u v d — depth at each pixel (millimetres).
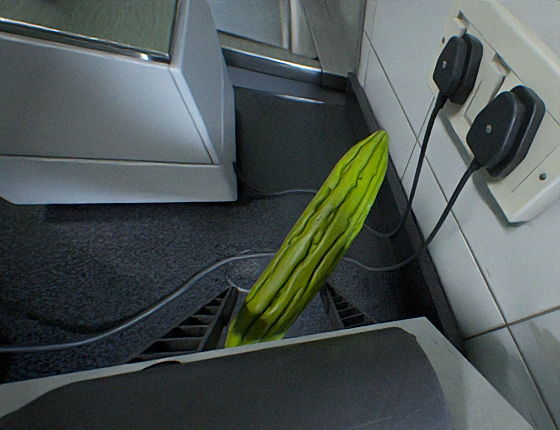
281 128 447
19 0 157
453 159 284
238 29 861
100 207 276
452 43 183
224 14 820
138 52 178
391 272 380
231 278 290
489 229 247
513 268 226
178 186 277
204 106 239
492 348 267
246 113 433
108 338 226
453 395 64
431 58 296
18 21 150
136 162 240
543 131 152
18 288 220
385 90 433
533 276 207
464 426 56
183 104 211
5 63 159
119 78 183
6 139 192
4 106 176
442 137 298
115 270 252
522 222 210
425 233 371
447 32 221
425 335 90
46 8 162
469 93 203
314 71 525
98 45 171
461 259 297
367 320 132
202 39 269
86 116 196
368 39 473
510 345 242
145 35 184
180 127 226
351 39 530
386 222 413
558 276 187
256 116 438
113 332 223
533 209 180
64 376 51
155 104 204
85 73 175
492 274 252
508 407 63
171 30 198
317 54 558
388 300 354
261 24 871
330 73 539
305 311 303
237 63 469
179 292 259
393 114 416
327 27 643
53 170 221
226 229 317
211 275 284
